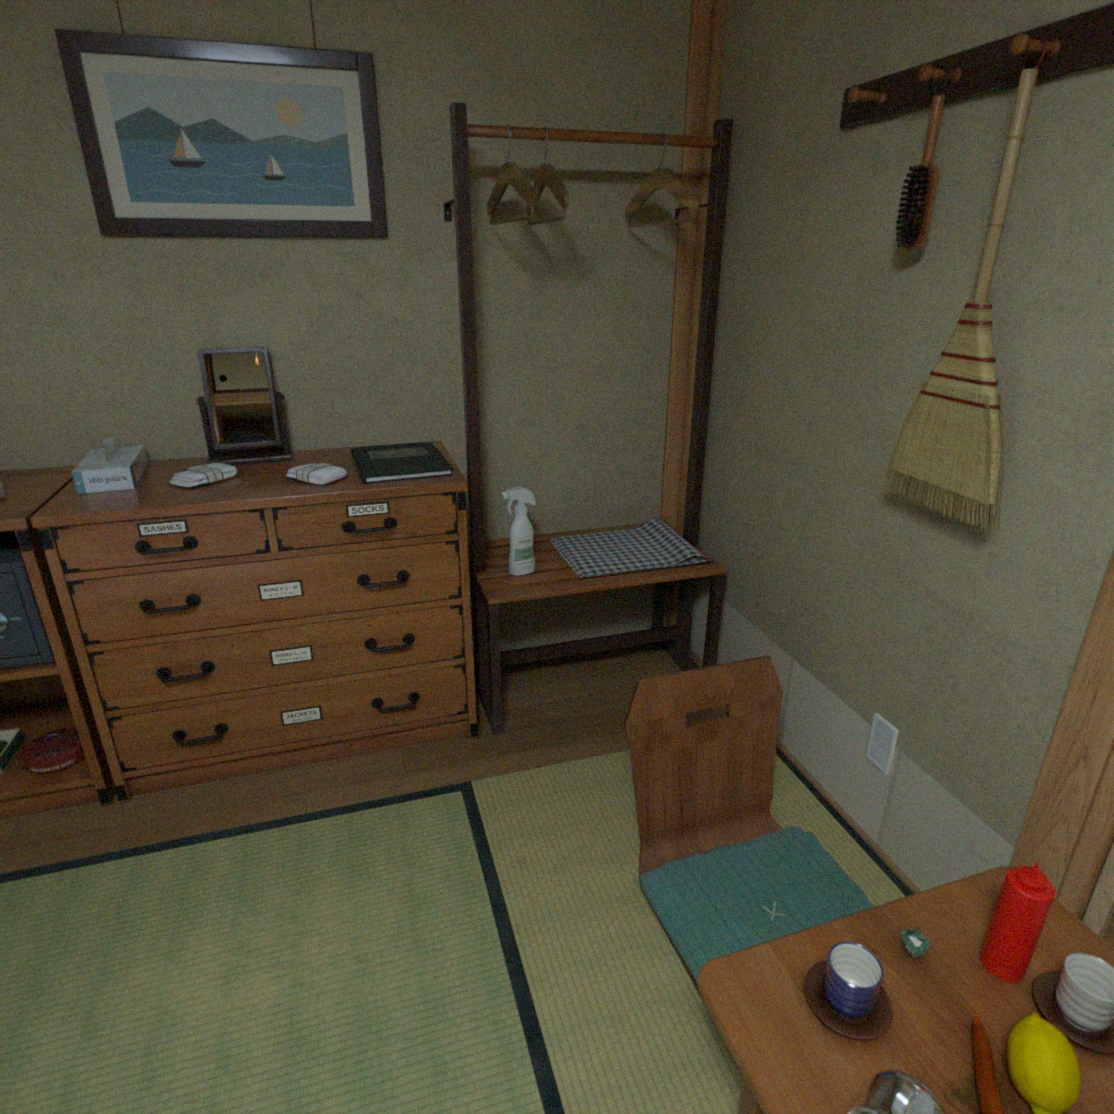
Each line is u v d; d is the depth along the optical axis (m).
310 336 1.895
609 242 2.030
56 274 1.686
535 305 2.035
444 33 1.732
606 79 1.872
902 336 1.391
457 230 1.686
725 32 1.849
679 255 2.090
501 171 1.714
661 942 1.412
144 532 1.550
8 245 1.640
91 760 1.704
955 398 1.209
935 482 1.273
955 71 1.185
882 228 1.409
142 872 1.571
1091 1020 0.898
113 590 1.578
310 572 1.693
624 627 2.543
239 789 1.815
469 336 1.773
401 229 1.863
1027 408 1.155
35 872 1.570
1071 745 1.134
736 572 2.104
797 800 1.782
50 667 1.602
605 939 1.418
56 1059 1.205
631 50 1.864
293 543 1.655
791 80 1.622
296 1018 1.270
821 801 1.778
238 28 1.615
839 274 1.542
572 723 2.074
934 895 1.117
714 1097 1.152
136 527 1.543
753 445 1.941
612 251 2.041
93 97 1.577
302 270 1.832
